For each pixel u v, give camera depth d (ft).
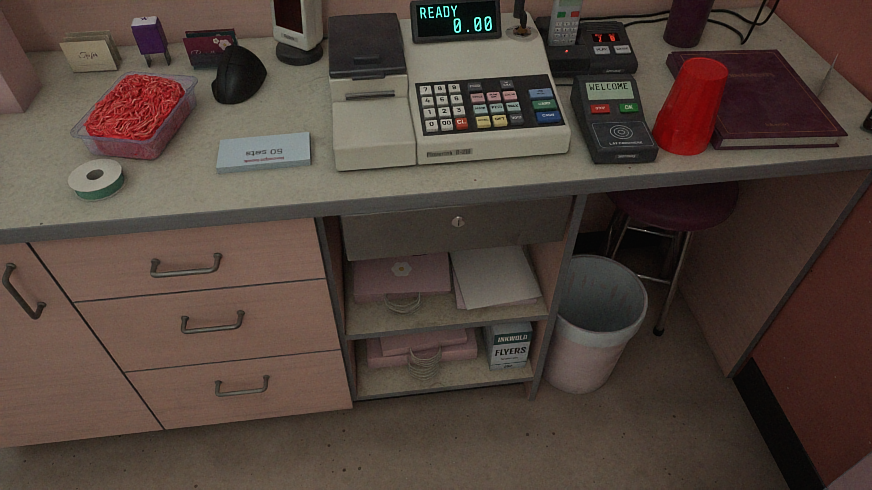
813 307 4.037
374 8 3.851
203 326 3.527
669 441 4.640
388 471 4.486
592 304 5.014
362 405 4.853
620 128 3.056
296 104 3.381
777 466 4.505
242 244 3.071
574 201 3.257
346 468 4.502
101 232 2.799
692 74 2.818
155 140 3.007
